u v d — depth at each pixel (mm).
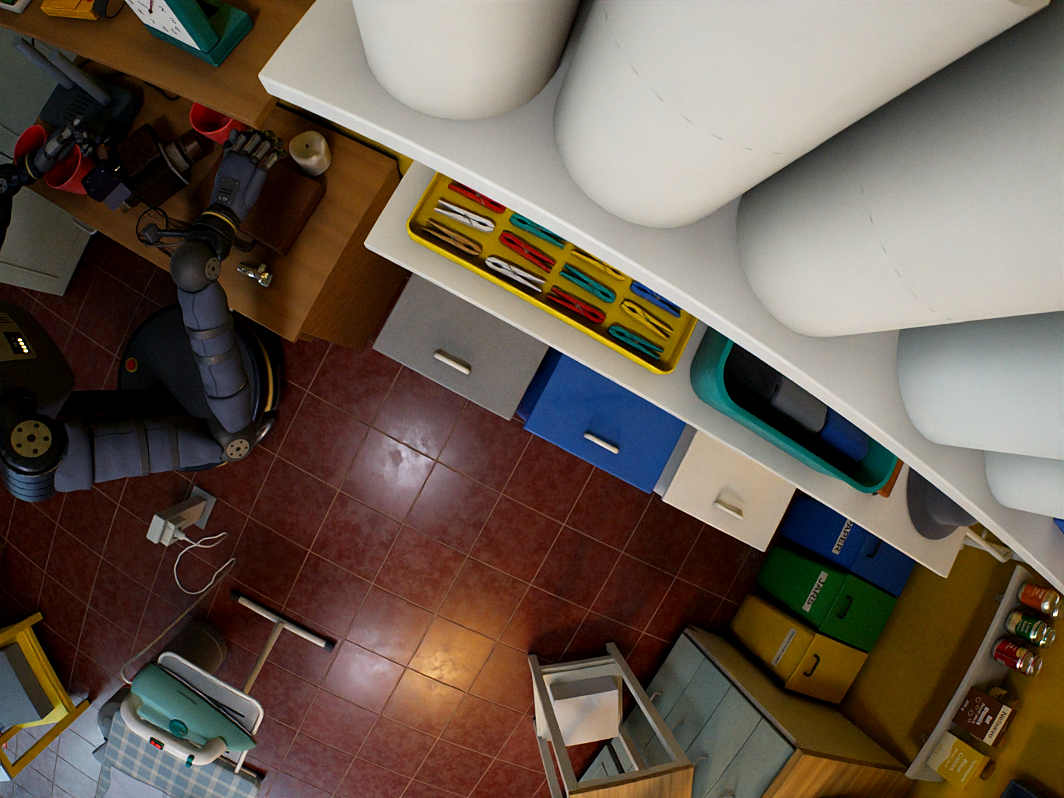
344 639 1726
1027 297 120
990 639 933
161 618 1645
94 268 1601
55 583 1588
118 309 1617
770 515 1276
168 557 1649
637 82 154
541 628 1799
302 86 233
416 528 1748
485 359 1191
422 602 1753
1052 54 73
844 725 1296
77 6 454
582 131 209
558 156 247
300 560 1705
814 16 89
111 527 1623
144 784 813
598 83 175
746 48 110
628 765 1552
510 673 1790
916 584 1448
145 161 824
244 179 649
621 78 160
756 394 587
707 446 1252
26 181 723
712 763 1227
